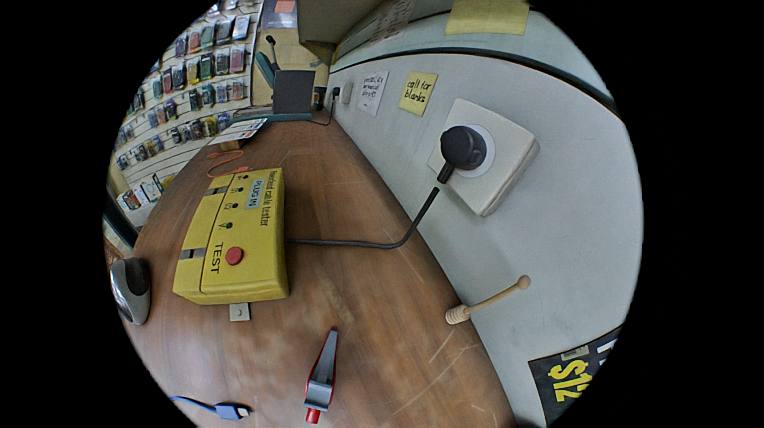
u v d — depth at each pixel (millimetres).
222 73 372
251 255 106
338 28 331
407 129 227
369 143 358
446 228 192
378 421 62
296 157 314
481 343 131
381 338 127
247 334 91
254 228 124
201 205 115
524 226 99
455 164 104
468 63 96
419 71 165
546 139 63
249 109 441
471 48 79
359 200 260
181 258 71
